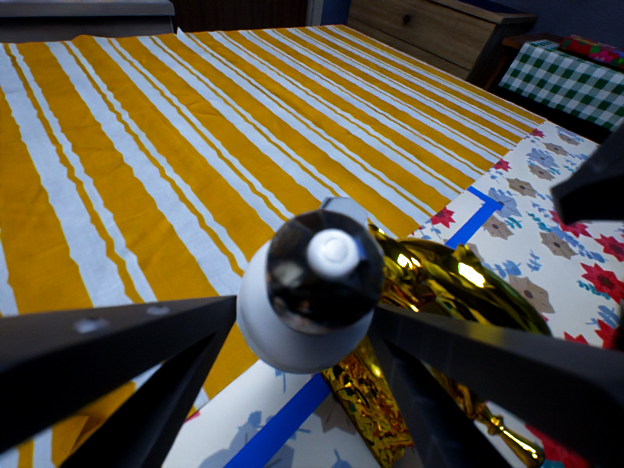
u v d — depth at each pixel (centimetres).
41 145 31.3
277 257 5.1
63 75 42.0
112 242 24.6
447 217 34.4
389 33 138.3
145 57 50.7
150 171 31.3
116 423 5.5
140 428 5.4
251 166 34.7
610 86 82.5
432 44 125.3
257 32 70.4
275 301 5.3
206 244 26.0
